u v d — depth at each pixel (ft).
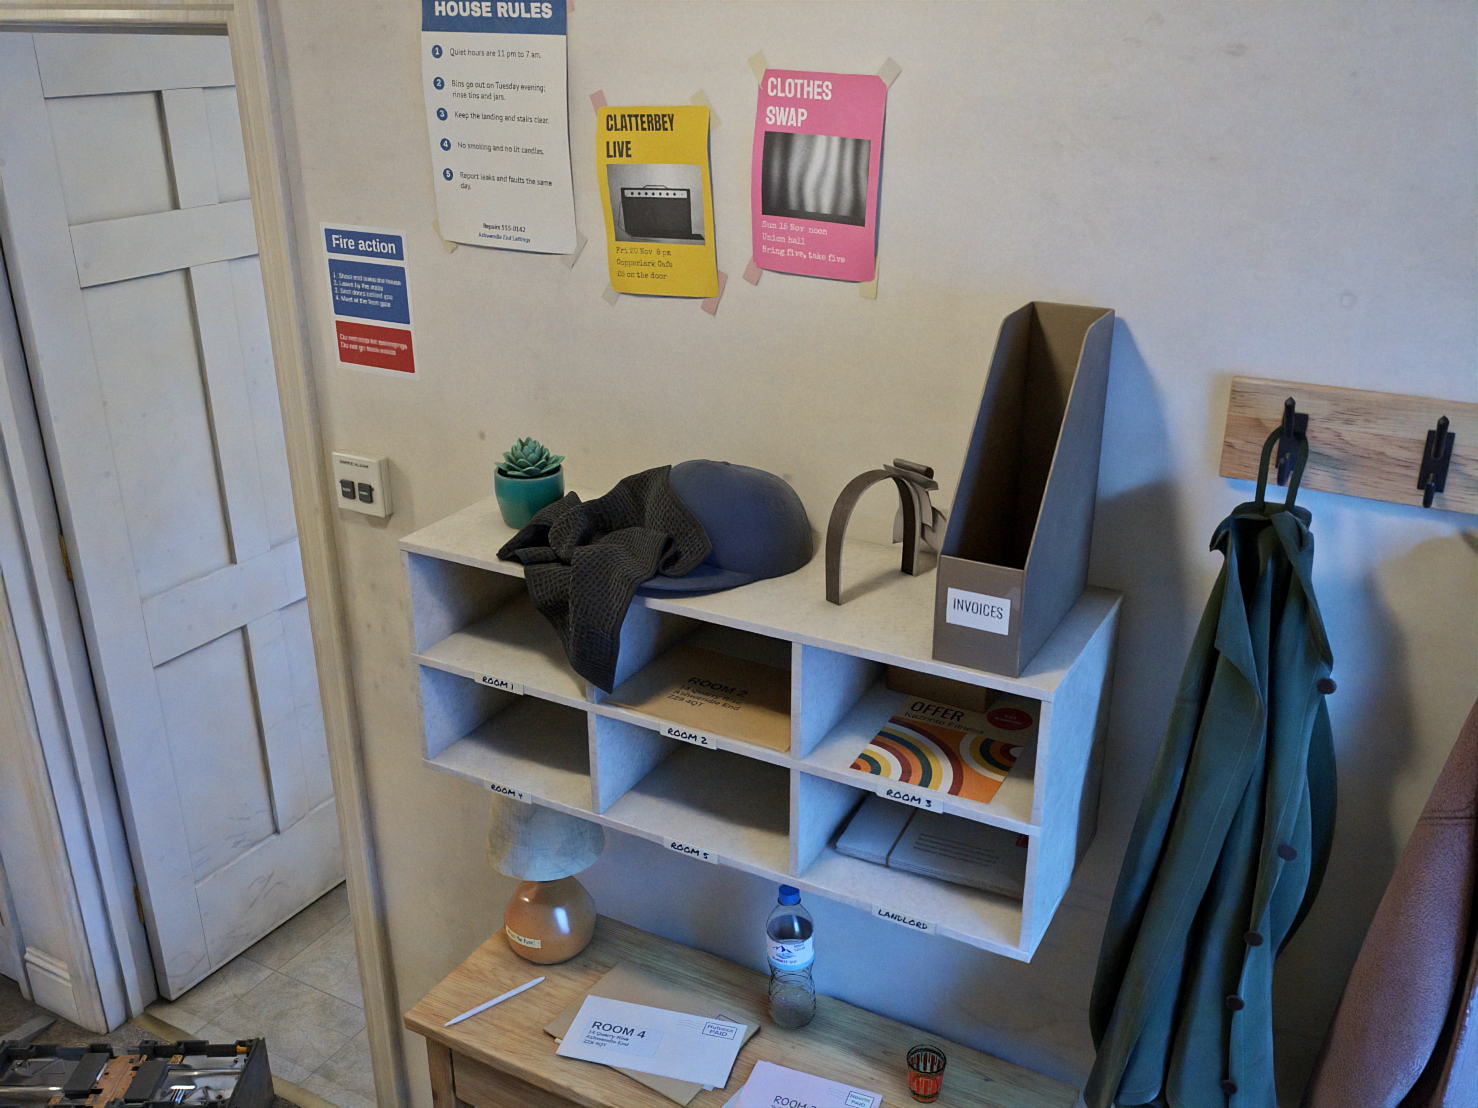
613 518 4.929
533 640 5.427
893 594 4.665
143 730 8.998
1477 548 4.099
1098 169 4.255
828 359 4.939
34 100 7.545
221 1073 8.440
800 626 4.430
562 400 5.596
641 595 4.661
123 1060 8.554
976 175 4.447
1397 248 3.928
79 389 8.120
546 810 5.754
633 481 4.990
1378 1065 4.305
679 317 5.185
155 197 8.363
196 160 8.512
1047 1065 5.560
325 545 6.517
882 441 4.947
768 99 4.701
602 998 5.861
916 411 4.841
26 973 9.637
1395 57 3.769
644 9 4.817
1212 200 4.125
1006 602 4.016
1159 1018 4.551
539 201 5.304
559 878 5.832
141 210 8.297
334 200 5.823
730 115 4.797
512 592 5.790
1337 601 4.355
